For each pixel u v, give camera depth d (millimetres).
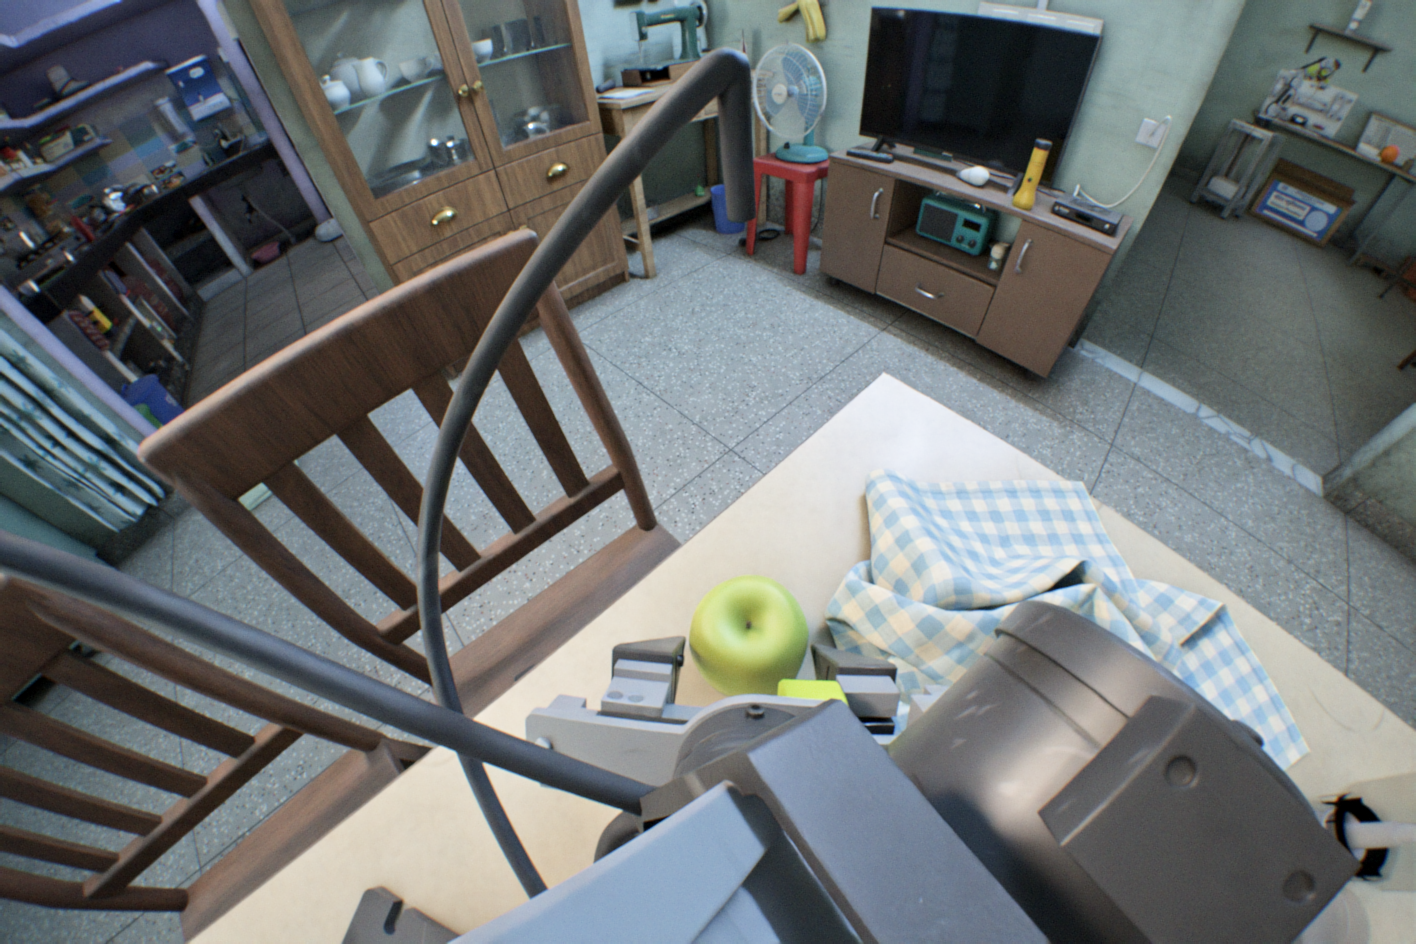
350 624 423
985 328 1434
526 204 1471
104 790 754
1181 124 885
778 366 1565
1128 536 284
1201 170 2929
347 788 468
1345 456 1111
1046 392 1408
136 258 2010
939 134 1277
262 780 816
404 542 1227
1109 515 296
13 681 197
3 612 183
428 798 219
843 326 1690
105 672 258
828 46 1503
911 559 250
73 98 1641
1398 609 763
